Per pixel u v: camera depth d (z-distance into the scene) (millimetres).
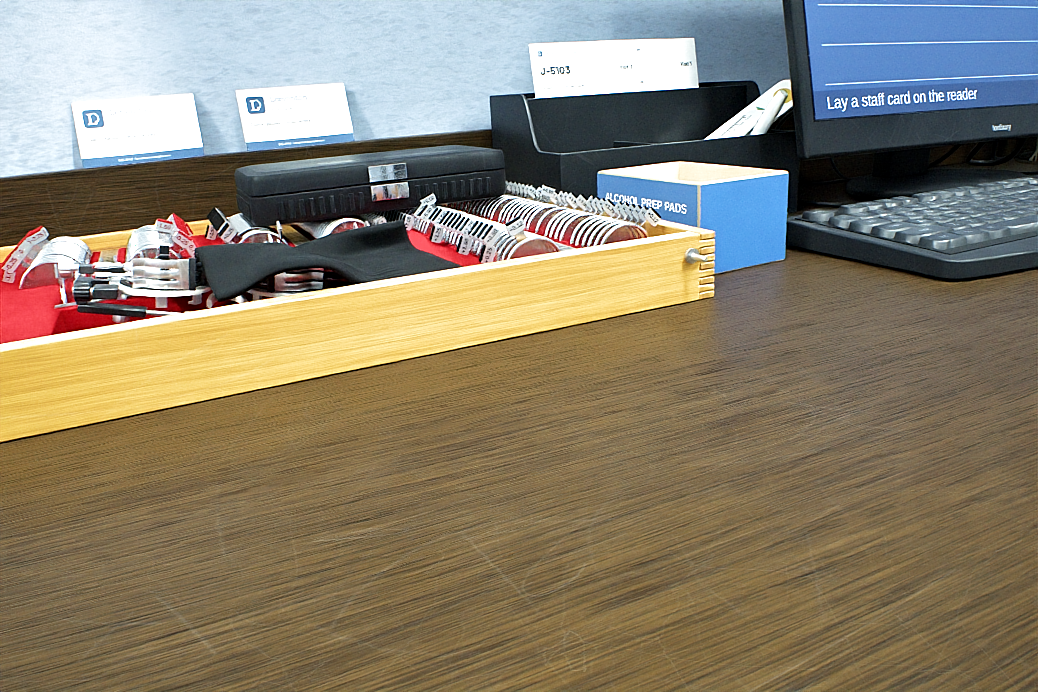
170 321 334
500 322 404
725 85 771
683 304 452
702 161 660
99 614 204
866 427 284
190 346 341
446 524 239
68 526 249
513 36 720
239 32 620
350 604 203
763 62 850
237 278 372
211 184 624
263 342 354
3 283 487
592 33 753
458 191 577
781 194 523
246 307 347
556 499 249
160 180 607
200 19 605
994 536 213
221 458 292
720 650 178
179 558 228
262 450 297
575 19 742
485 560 219
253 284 370
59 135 585
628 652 180
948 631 178
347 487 265
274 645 189
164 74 605
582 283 420
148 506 260
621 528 231
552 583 207
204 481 275
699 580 204
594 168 617
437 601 203
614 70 710
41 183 571
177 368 341
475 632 190
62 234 587
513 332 409
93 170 584
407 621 196
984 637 175
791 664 172
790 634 182
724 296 463
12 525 252
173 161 607
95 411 330
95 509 260
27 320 391
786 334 390
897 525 222
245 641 191
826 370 340
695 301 456
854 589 196
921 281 469
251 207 526
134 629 198
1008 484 239
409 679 176
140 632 196
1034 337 363
